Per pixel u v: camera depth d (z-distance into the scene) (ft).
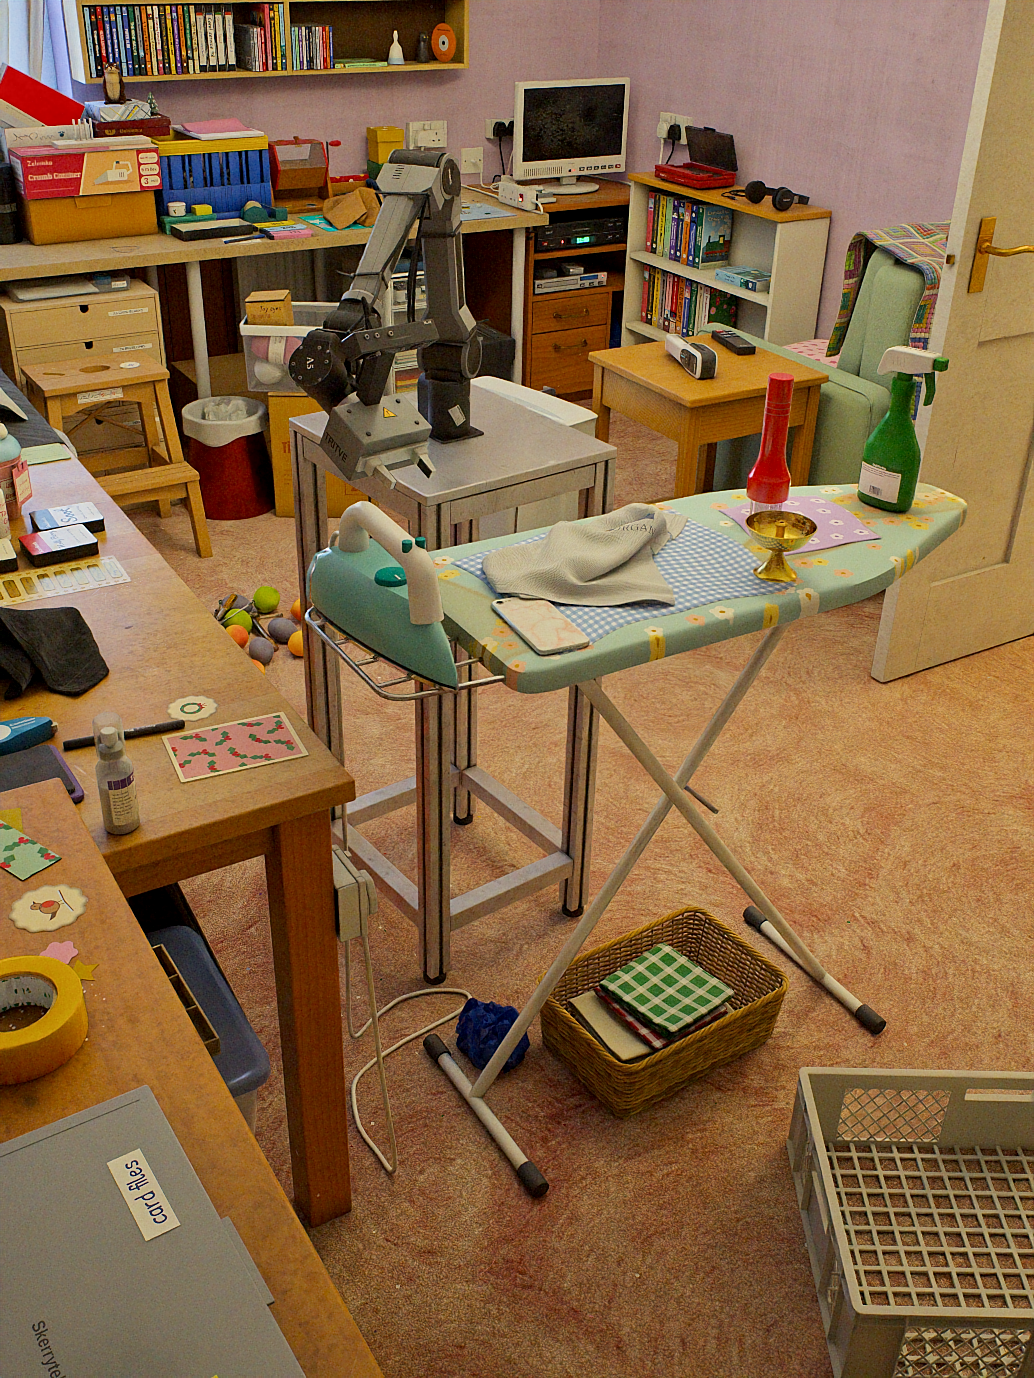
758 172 14.398
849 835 8.943
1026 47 8.504
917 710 10.360
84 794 4.881
